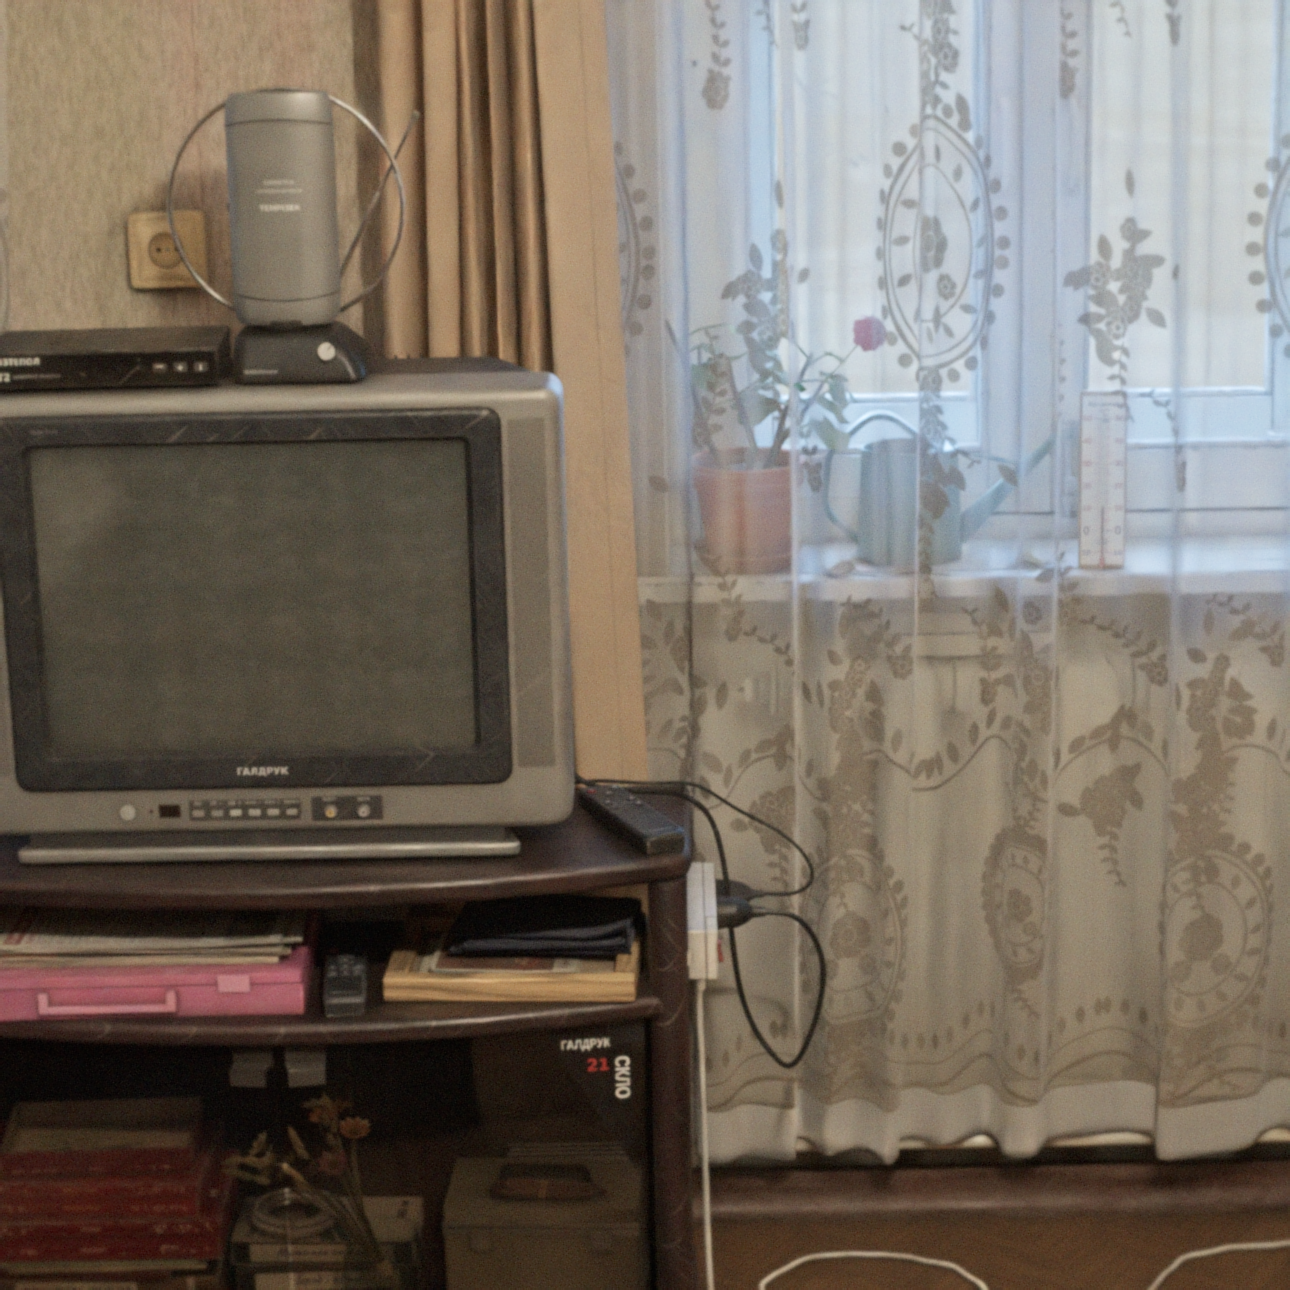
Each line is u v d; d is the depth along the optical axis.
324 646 3.204
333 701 3.220
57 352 3.142
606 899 3.440
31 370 3.144
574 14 3.332
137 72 3.517
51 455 3.157
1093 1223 3.823
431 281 3.394
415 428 3.134
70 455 3.156
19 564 3.172
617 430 3.470
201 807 3.241
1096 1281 3.682
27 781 3.230
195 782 3.229
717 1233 3.821
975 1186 3.845
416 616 3.196
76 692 3.220
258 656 3.207
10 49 3.511
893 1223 3.836
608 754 3.548
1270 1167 3.840
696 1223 3.848
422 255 3.442
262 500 3.166
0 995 3.252
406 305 3.424
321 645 3.203
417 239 3.424
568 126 3.354
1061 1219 3.835
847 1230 3.821
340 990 3.266
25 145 3.538
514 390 3.132
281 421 3.132
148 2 3.497
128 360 3.144
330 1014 3.254
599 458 3.462
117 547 3.179
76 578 3.188
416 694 3.218
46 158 3.542
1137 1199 3.842
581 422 3.438
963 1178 3.844
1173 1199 3.841
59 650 3.208
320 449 3.153
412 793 3.237
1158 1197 3.842
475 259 3.399
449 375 3.191
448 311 3.406
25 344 3.180
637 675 3.550
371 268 3.572
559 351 3.404
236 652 3.206
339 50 3.510
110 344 3.169
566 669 3.210
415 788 3.236
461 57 3.338
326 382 3.171
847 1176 3.845
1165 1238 3.781
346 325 3.232
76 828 3.249
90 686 3.218
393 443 3.152
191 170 3.545
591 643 3.505
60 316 3.588
